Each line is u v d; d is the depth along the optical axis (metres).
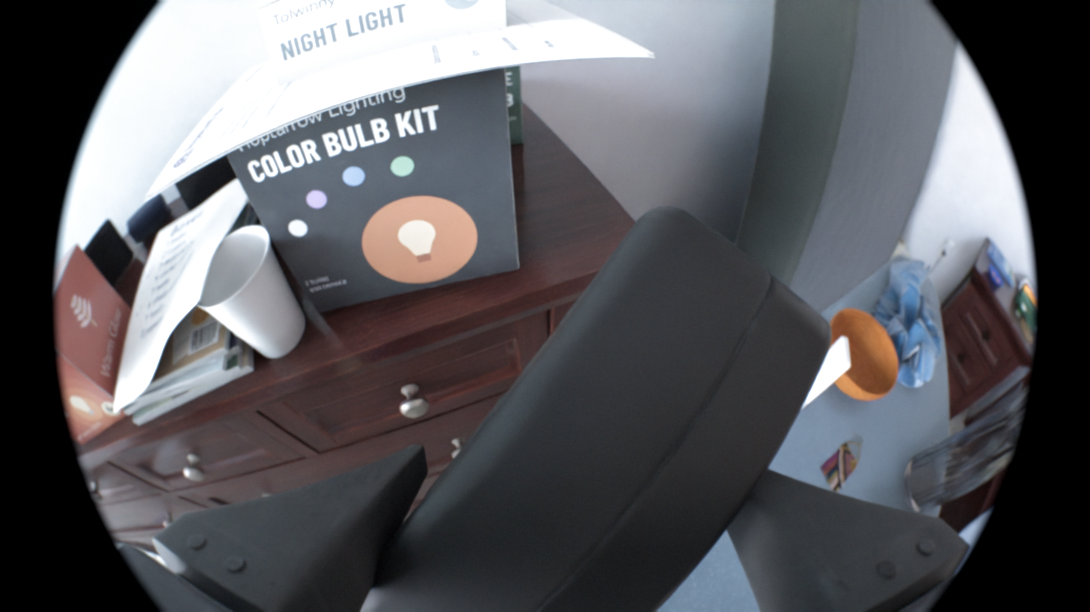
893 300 0.442
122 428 0.211
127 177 0.367
